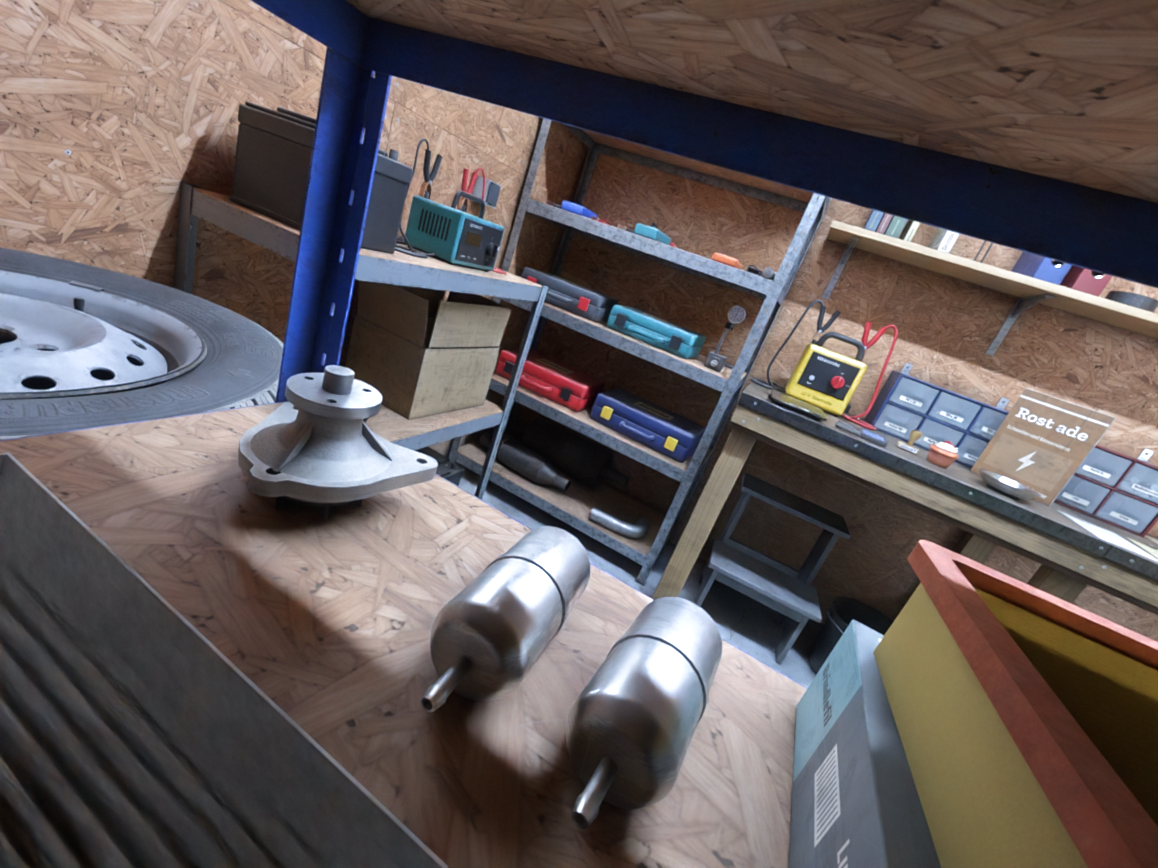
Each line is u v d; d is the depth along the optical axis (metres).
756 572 1.816
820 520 1.800
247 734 0.180
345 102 0.405
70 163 0.801
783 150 0.294
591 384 2.060
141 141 0.865
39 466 0.296
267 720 0.186
